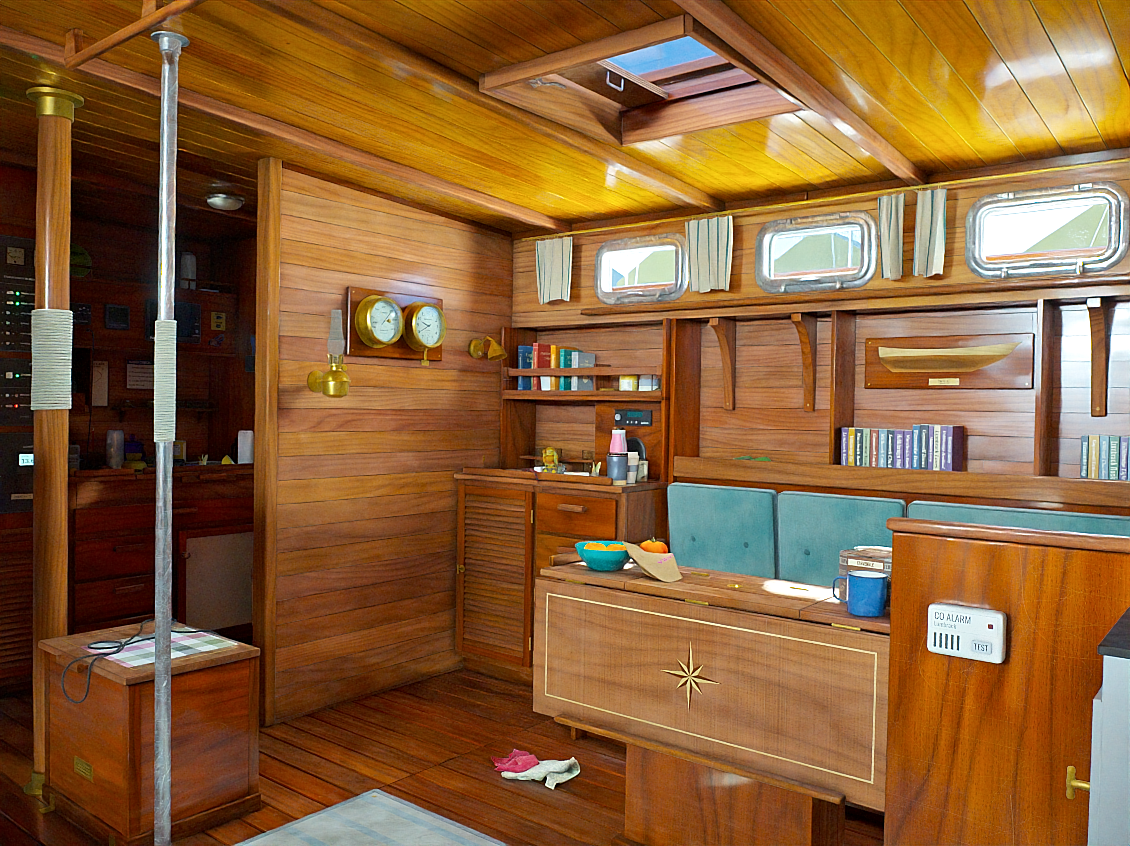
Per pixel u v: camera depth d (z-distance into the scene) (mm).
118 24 2206
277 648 3322
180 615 4029
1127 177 2724
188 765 2443
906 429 3245
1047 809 1430
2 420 3462
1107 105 2405
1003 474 2904
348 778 2849
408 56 2273
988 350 3089
